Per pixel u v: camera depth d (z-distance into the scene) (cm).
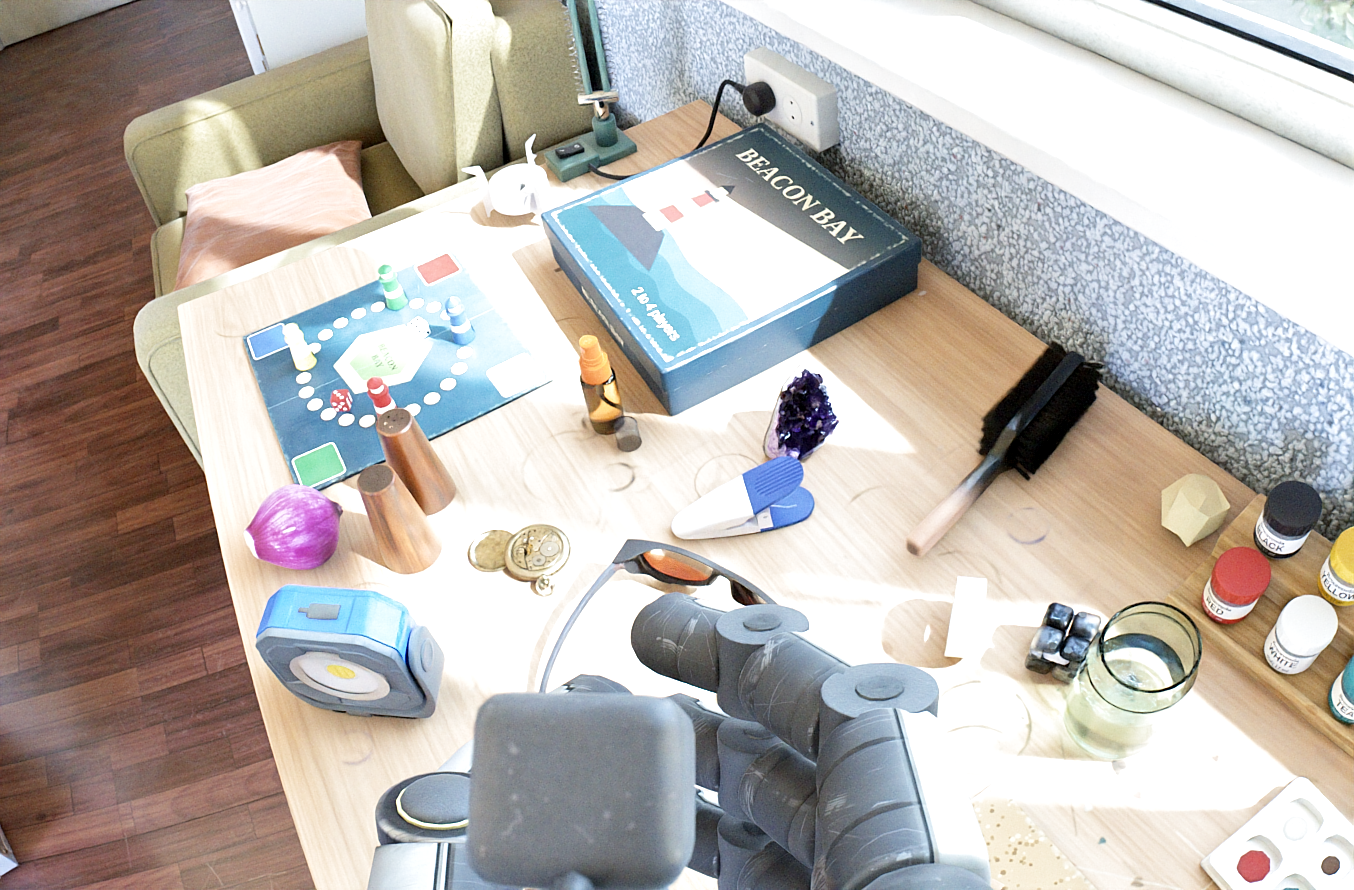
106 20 426.3
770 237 87.3
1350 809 31.1
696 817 18.3
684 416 76.7
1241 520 50.2
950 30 82.0
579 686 20.6
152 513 159.3
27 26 422.3
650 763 6.1
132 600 140.0
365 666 49.7
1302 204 51.2
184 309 100.7
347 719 54.0
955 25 82.6
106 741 112.9
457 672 57.1
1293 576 44.8
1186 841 34.2
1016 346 75.3
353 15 227.8
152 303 126.8
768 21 94.7
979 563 57.3
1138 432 63.3
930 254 90.9
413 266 101.8
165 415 184.8
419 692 51.4
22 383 197.9
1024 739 44.3
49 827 97.1
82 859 92.7
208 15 405.3
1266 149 57.0
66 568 146.8
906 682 14.9
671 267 86.1
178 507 160.5
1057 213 72.3
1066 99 68.6
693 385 76.5
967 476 61.3
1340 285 44.2
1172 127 62.2
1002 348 75.5
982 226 81.8
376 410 80.1
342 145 180.2
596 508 69.4
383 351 89.8
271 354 91.4
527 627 60.0
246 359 91.7
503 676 56.4
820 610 57.1
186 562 148.0
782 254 84.7
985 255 82.7
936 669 50.7
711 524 63.8
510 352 87.2
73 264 242.9
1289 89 56.0
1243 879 29.9
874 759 12.4
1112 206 58.9
